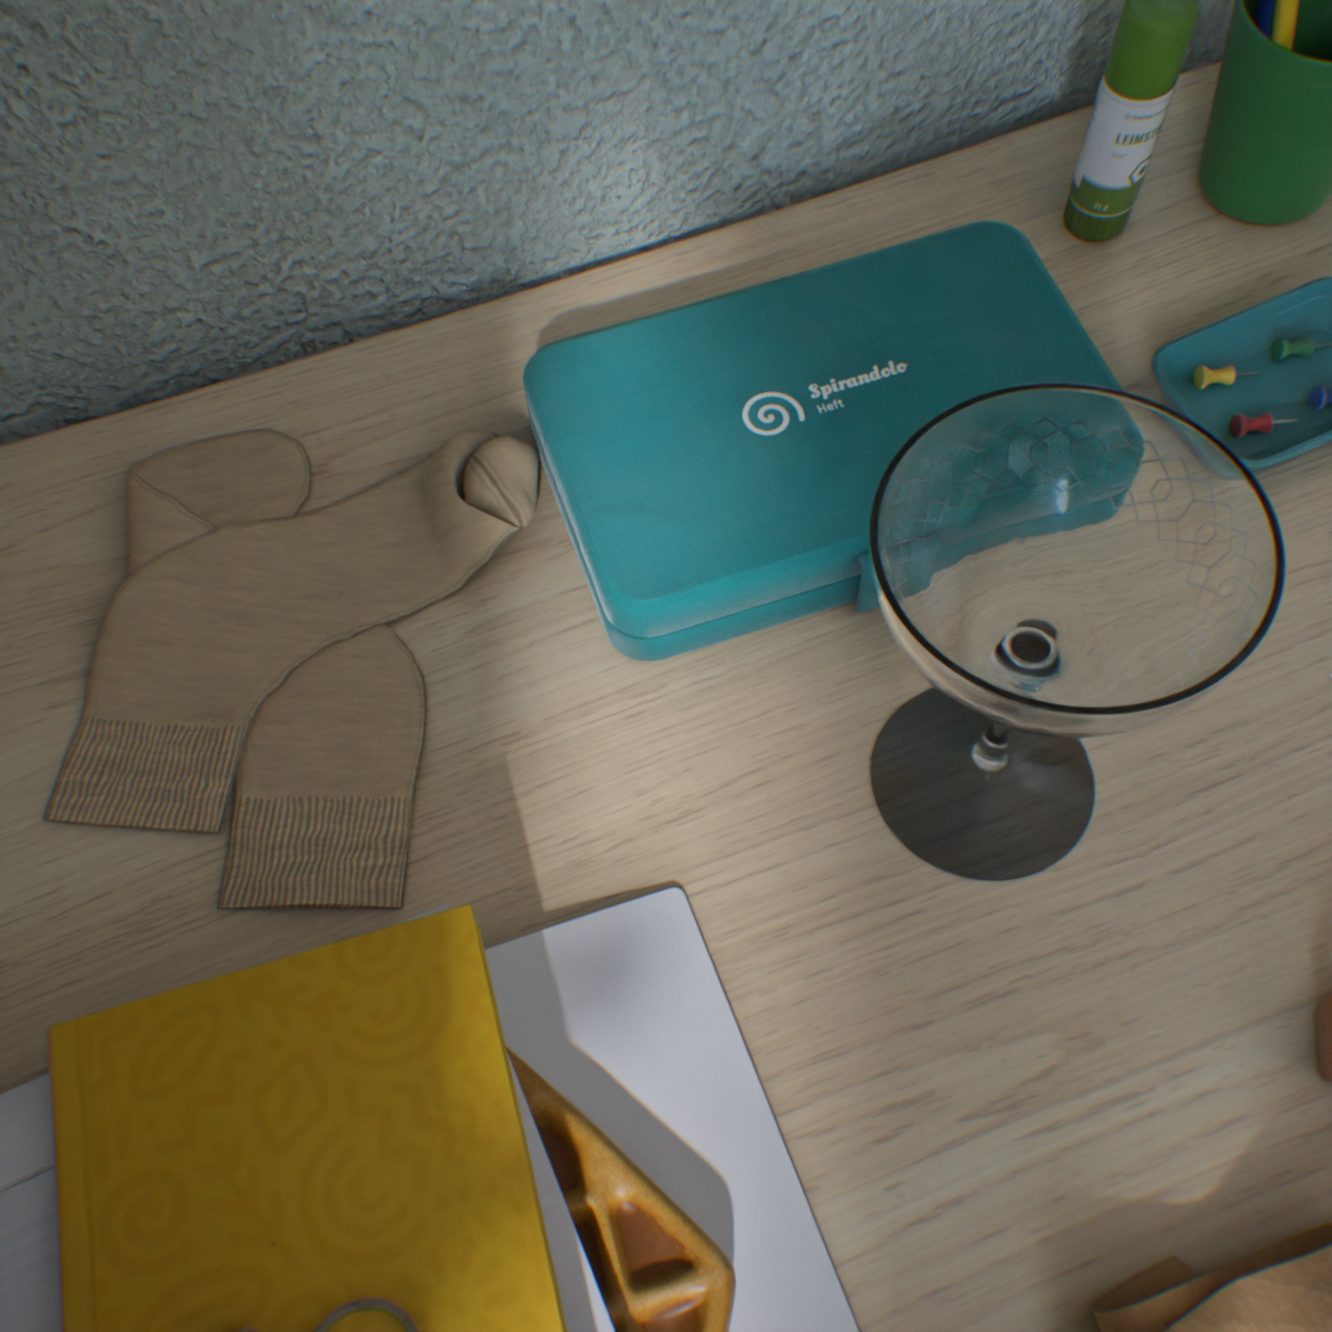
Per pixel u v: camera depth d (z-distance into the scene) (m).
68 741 0.510
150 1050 0.403
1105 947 0.465
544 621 0.529
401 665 0.519
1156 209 0.618
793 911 0.473
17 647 0.529
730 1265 0.403
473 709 0.512
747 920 0.472
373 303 0.609
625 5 0.540
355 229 0.575
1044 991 0.459
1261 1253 0.417
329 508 0.553
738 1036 0.451
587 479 0.512
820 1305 0.414
